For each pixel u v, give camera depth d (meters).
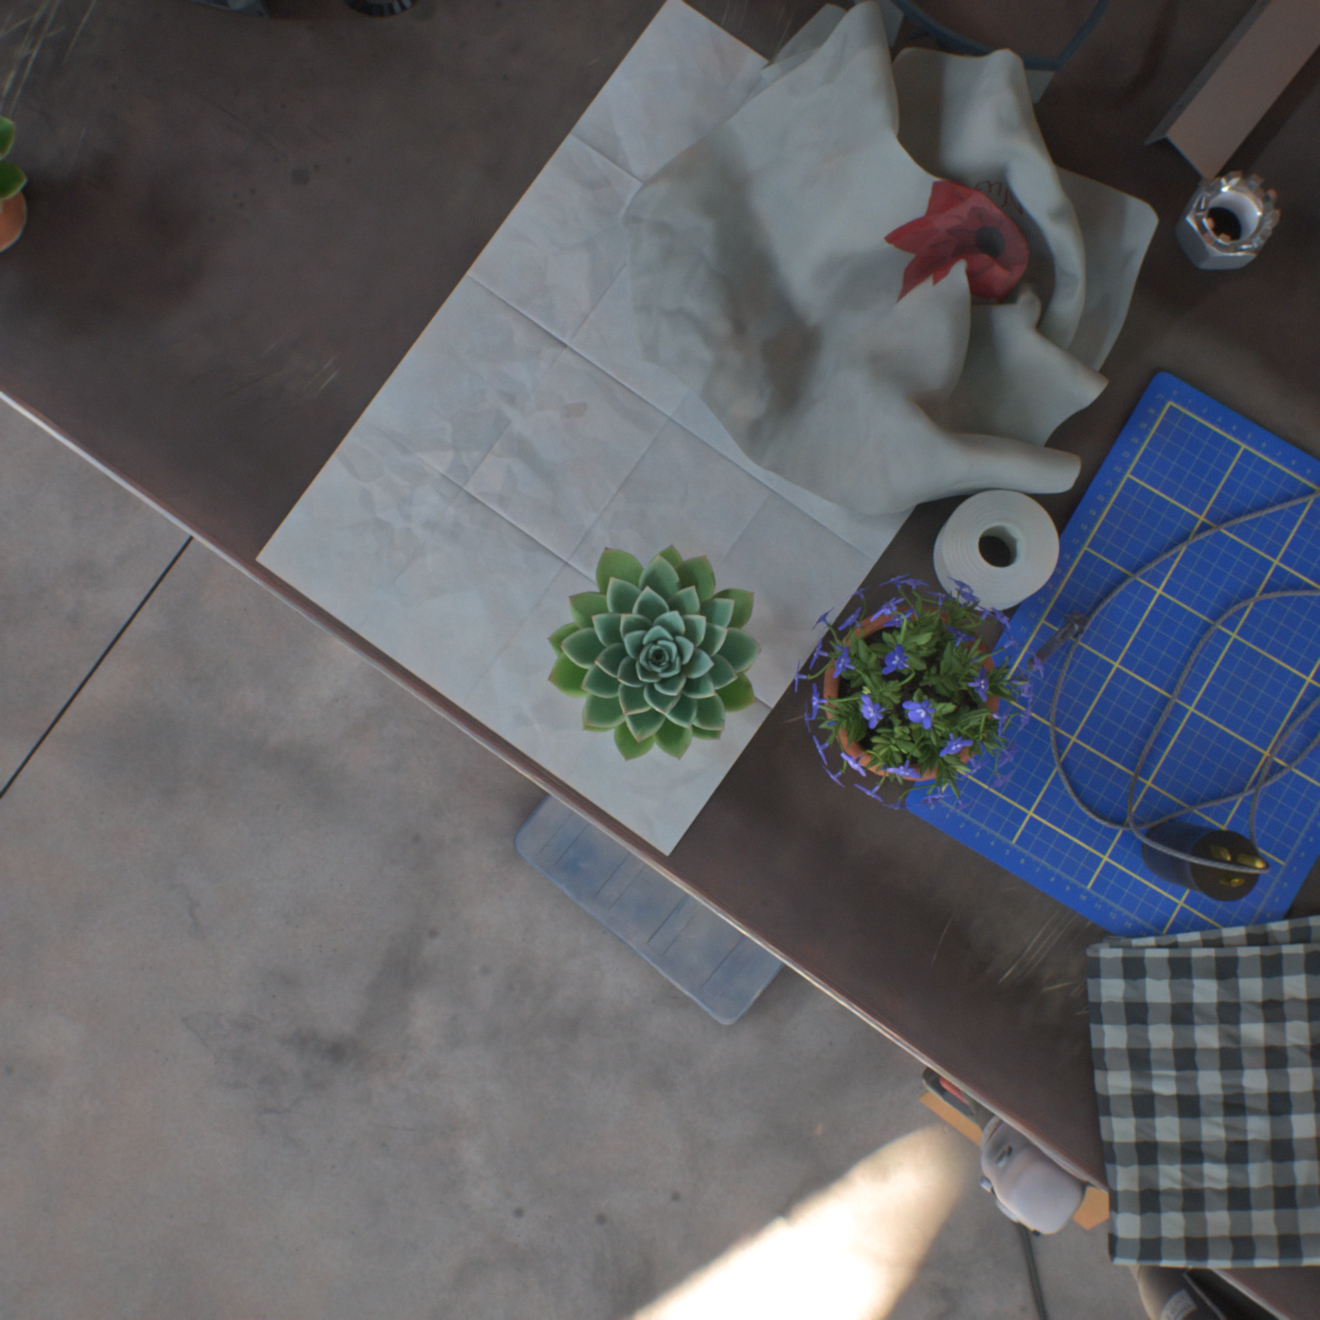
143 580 1.687
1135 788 0.741
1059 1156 0.737
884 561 0.753
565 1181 1.643
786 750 0.746
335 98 0.769
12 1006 1.656
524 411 0.757
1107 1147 0.726
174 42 0.771
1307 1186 0.727
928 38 0.771
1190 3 0.772
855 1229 1.639
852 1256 1.637
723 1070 1.650
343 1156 1.644
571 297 0.760
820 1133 1.646
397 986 1.657
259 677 1.680
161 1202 1.641
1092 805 0.741
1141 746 0.743
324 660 1.681
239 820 1.669
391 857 1.666
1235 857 0.658
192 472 0.756
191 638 1.683
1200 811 0.740
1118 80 0.769
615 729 0.678
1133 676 0.745
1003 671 0.644
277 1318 1.633
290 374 0.760
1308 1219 0.724
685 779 0.744
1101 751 0.742
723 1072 1.650
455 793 1.671
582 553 0.752
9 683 1.679
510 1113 1.647
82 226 0.765
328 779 1.672
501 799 1.670
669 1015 1.654
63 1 0.773
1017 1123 0.736
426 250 0.764
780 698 0.748
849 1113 1.647
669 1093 1.649
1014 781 0.741
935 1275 1.636
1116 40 0.771
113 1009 1.655
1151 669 0.745
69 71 0.770
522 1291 1.635
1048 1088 0.736
